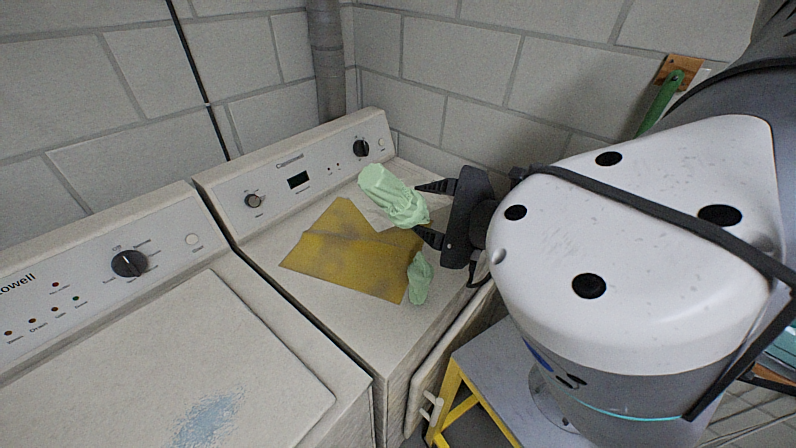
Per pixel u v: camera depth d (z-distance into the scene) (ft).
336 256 2.751
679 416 0.461
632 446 0.610
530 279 0.392
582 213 0.417
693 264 0.316
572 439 2.059
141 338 2.054
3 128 1.968
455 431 4.357
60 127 2.162
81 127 2.244
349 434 2.154
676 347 0.312
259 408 1.770
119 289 2.211
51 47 1.975
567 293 0.357
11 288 1.845
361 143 3.535
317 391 1.849
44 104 2.058
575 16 2.316
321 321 2.278
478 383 2.305
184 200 2.425
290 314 2.307
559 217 0.430
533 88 2.746
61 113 2.136
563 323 0.355
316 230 2.973
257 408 1.770
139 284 2.291
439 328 2.624
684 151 0.406
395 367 2.047
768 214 0.325
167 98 2.564
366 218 3.148
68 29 1.997
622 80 2.327
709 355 0.330
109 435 1.649
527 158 3.106
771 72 0.469
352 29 3.673
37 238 2.017
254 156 2.889
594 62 2.380
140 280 2.292
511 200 0.497
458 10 2.824
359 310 2.354
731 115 0.451
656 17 2.051
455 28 2.915
